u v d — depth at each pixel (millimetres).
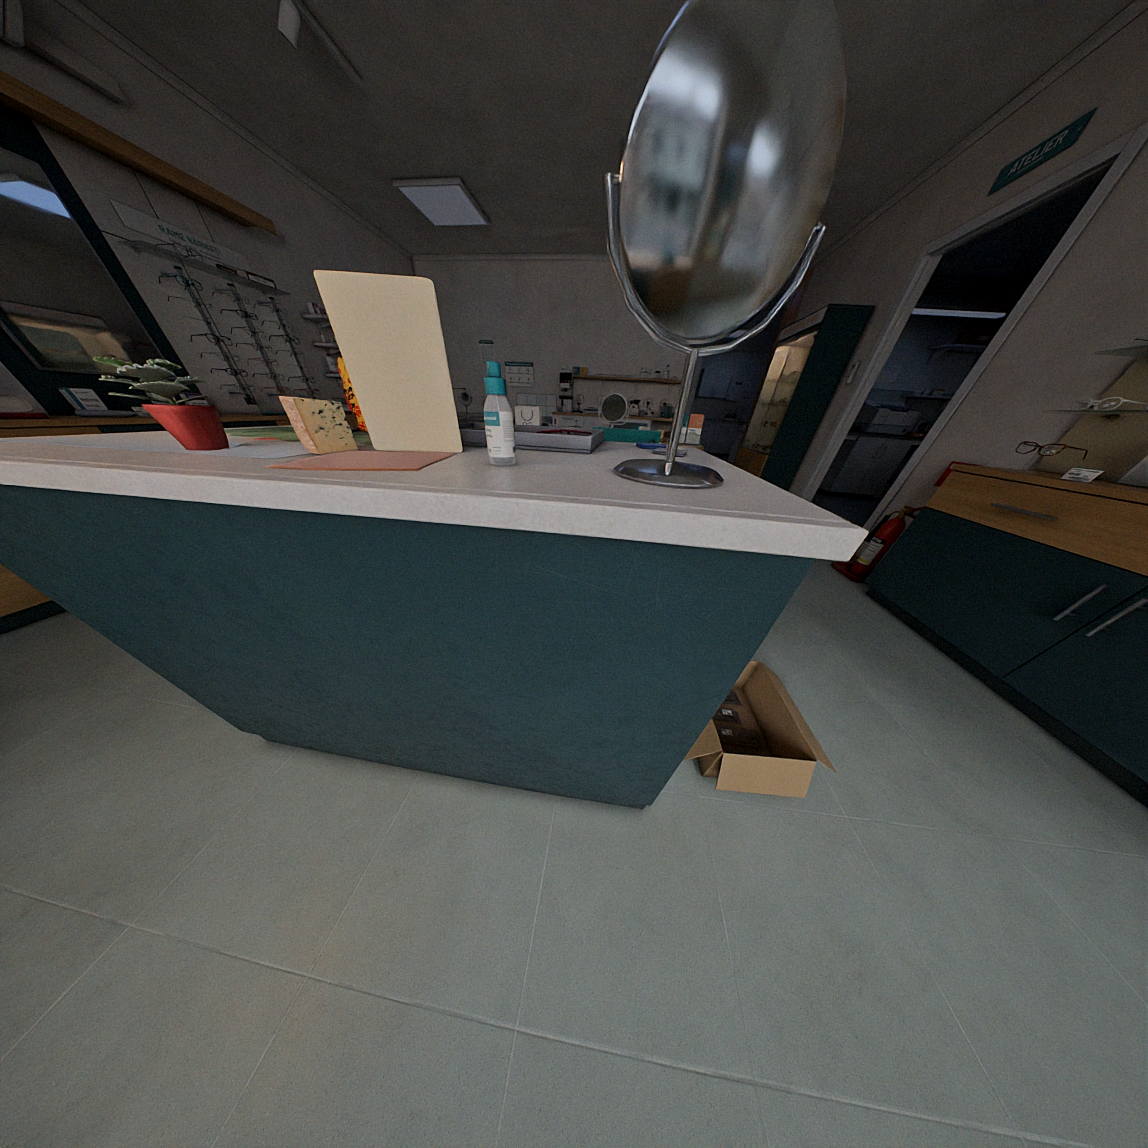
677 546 241
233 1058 397
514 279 3282
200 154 1606
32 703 839
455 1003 450
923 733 907
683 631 299
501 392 310
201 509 285
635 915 546
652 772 526
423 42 1292
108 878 542
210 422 358
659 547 244
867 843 656
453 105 1573
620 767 530
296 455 360
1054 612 907
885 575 1508
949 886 593
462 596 310
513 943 508
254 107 1616
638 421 3567
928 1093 396
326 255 2367
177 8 1196
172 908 516
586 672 363
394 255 3041
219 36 1290
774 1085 400
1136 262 989
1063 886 596
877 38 1182
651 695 375
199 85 1503
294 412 334
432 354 360
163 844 591
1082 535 867
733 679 335
